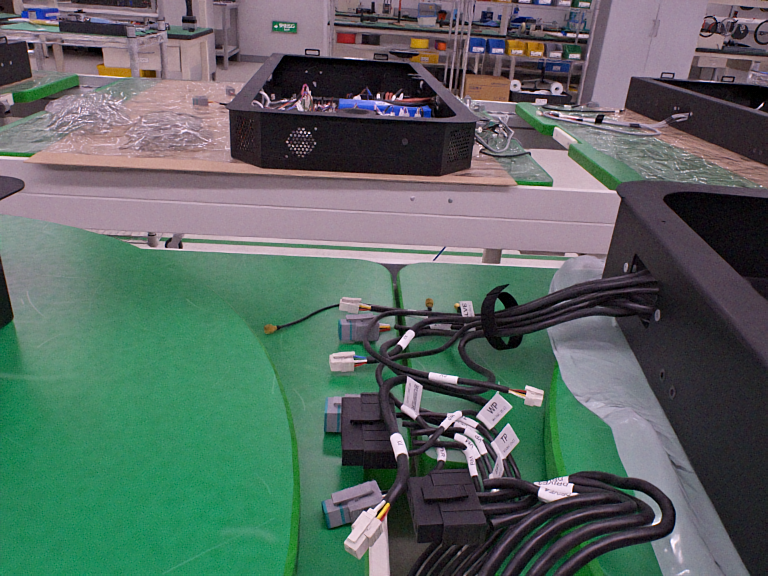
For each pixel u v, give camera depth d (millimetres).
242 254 762
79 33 2010
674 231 511
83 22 2082
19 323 503
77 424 398
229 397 434
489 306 546
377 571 364
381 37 8827
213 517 337
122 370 454
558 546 270
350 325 581
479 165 1225
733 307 387
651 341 485
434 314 613
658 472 395
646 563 330
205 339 501
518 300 700
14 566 302
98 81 1950
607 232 1185
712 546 335
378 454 400
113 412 411
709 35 6054
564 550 269
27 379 437
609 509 284
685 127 1694
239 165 1107
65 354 468
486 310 546
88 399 421
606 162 1337
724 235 670
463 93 6106
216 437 396
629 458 405
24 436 384
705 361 394
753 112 1439
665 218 541
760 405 329
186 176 1105
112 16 5084
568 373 489
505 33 6495
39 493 344
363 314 588
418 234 1172
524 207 1156
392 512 583
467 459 426
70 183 1102
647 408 455
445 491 355
